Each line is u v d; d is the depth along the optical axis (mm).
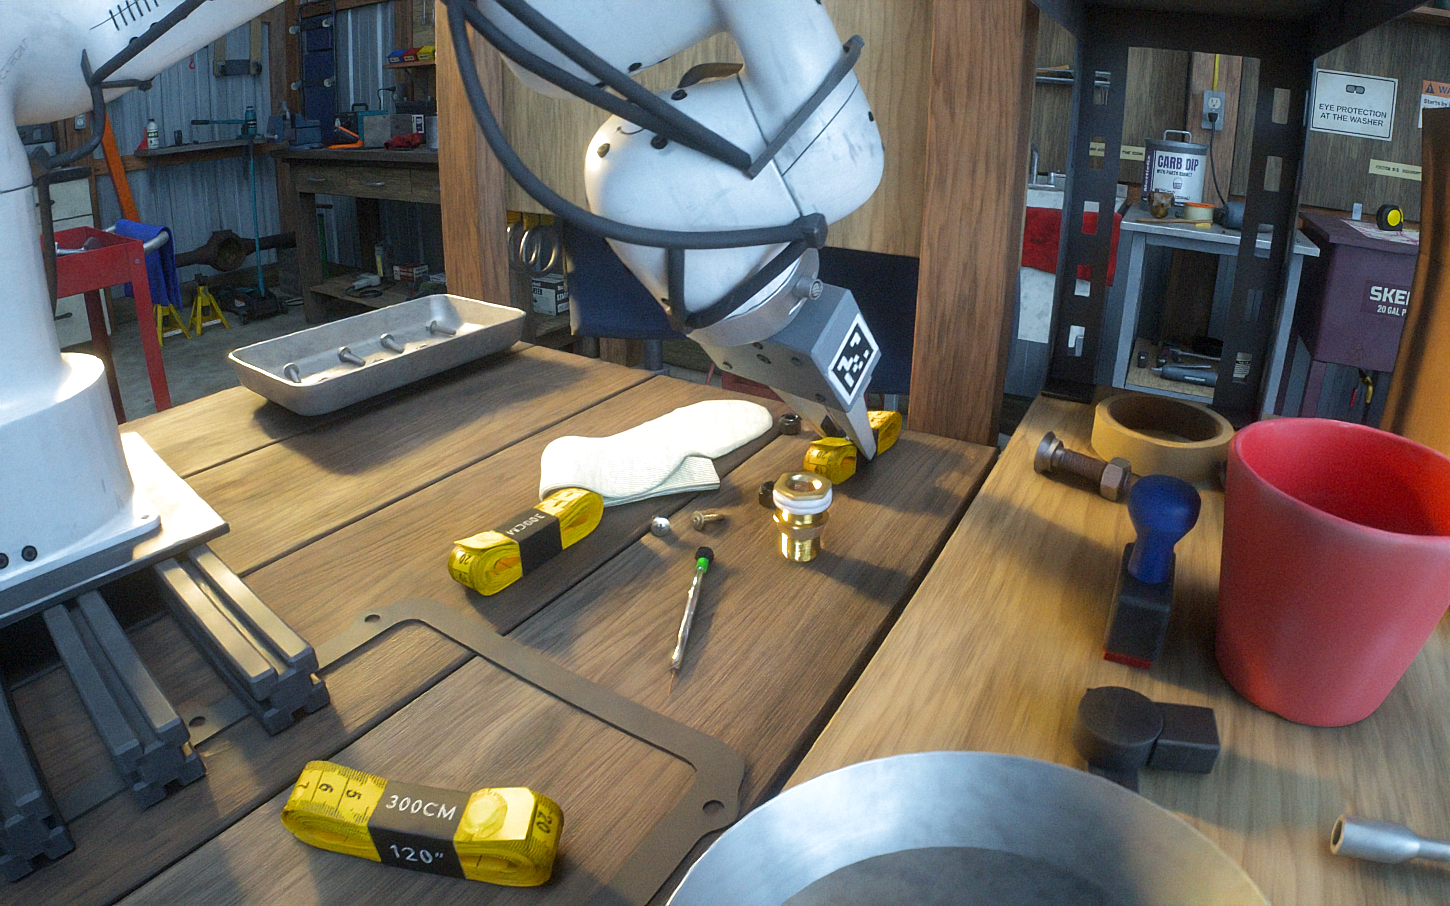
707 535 427
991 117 502
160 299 1318
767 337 375
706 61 629
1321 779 224
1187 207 1809
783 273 340
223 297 3740
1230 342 555
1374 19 290
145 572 316
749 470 507
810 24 279
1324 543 226
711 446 531
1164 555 294
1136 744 230
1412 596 214
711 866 167
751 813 181
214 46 3672
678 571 392
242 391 581
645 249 304
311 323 3621
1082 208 584
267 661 252
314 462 474
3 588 243
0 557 243
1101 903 176
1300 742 243
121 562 283
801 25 277
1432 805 202
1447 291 391
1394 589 215
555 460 467
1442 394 377
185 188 3739
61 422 274
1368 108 1898
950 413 566
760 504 462
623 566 393
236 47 3852
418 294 3303
